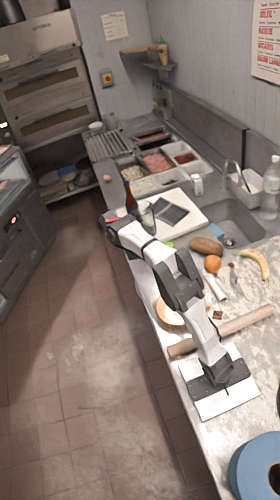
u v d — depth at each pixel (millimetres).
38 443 1522
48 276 2502
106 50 1985
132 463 1379
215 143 1671
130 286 2267
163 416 1543
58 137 2474
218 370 704
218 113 1481
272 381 780
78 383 1776
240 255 1146
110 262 2484
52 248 2752
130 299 2181
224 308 995
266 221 1251
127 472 1347
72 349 1963
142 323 2019
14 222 2155
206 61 1425
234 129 1386
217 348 694
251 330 915
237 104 1335
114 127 2270
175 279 652
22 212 2239
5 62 1699
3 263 2097
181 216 1321
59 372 1851
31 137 2346
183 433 1452
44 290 2396
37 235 2460
